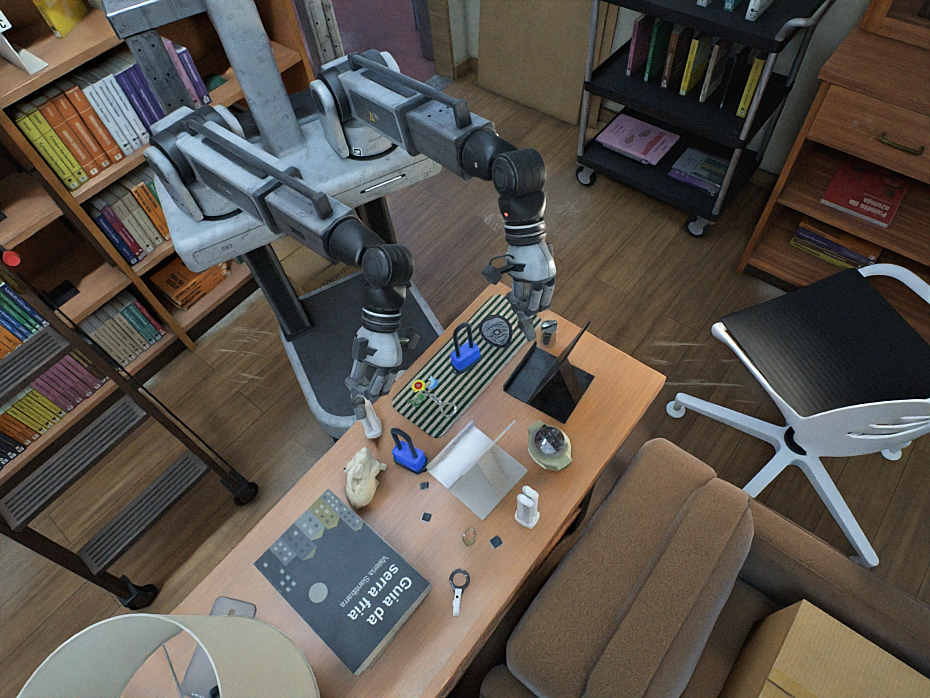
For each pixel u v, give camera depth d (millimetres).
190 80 1732
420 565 954
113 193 1758
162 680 882
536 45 2690
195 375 2160
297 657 674
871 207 1847
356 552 887
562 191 2570
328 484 1043
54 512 1895
